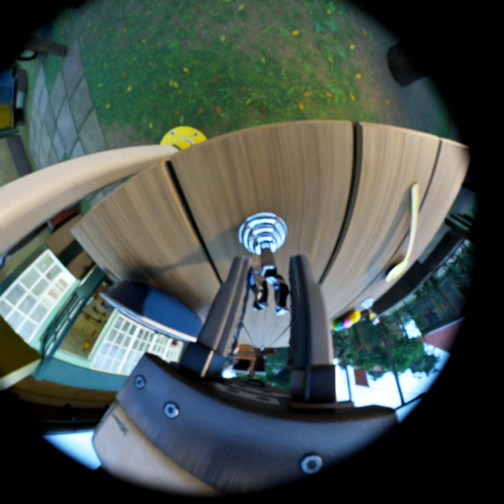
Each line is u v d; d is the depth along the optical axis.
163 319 0.129
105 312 3.182
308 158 0.054
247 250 0.105
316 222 0.075
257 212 0.083
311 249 0.090
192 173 0.076
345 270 0.095
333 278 0.106
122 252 0.164
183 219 0.100
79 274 1.295
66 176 0.132
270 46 0.210
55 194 0.117
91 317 2.513
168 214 0.100
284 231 0.080
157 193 0.090
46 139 0.651
